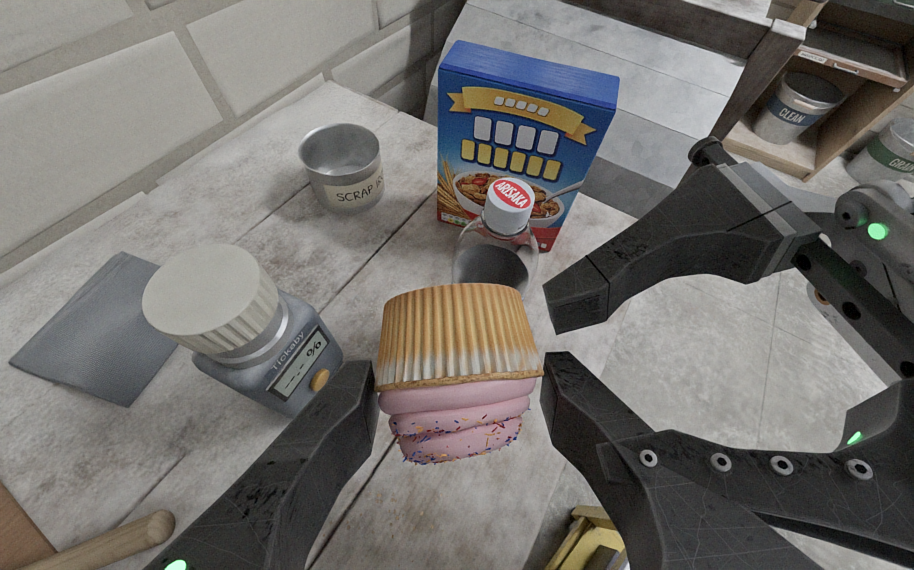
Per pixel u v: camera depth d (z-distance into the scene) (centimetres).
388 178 54.0
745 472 8.4
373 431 12.5
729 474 8.4
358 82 74.0
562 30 62.6
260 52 54.0
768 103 192.1
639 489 8.7
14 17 33.1
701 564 7.1
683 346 137.9
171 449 33.5
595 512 90.7
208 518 8.0
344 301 42.7
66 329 38.0
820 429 124.9
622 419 10.2
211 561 7.3
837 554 105.9
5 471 31.7
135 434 33.9
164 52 44.0
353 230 48.4
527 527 32.3
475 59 33.3
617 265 12.7
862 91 184.4
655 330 140.7
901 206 9.7
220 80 51.1
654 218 13.3
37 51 35.3
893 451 7.8
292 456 9.4
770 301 151.9
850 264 11.7
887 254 10.1
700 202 13.1
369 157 52.2
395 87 85.3
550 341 41.9
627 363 132.6
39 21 34.5
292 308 28.3
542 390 13.3
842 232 12.1
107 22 38.5
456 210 47.2
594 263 13.0
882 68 159.6
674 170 58.2
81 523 30.2
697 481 8.6
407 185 53.5
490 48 34.6
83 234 45.7
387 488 33.1
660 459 9.0
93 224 46.2
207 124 52.5
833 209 12.2
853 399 131.6
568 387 11.3
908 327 9.7
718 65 57.9
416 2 77.2
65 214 43.2
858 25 174.3
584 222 52.1
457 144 38.4
